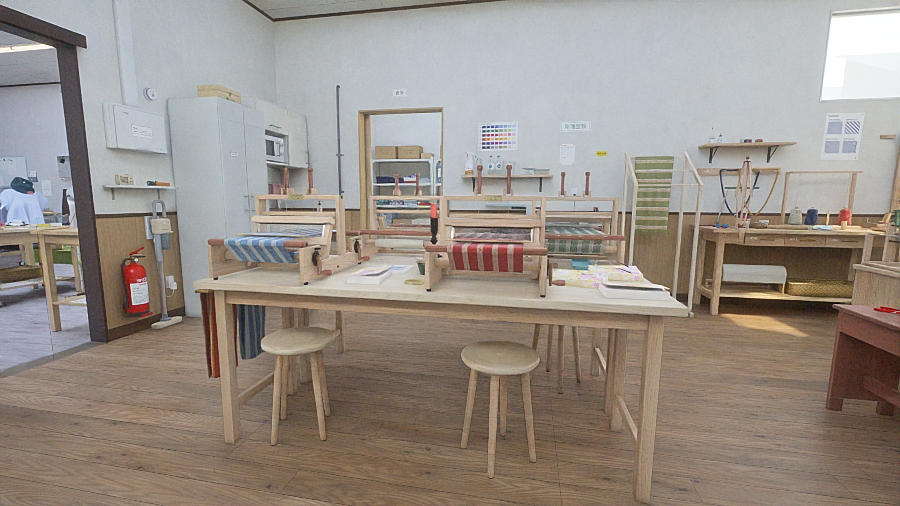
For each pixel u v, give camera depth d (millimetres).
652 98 4049
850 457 1687
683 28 3916
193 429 1865
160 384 2311
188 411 2022
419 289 1502
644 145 4120
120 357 2697
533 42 4204
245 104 3928
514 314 1442
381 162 7983
